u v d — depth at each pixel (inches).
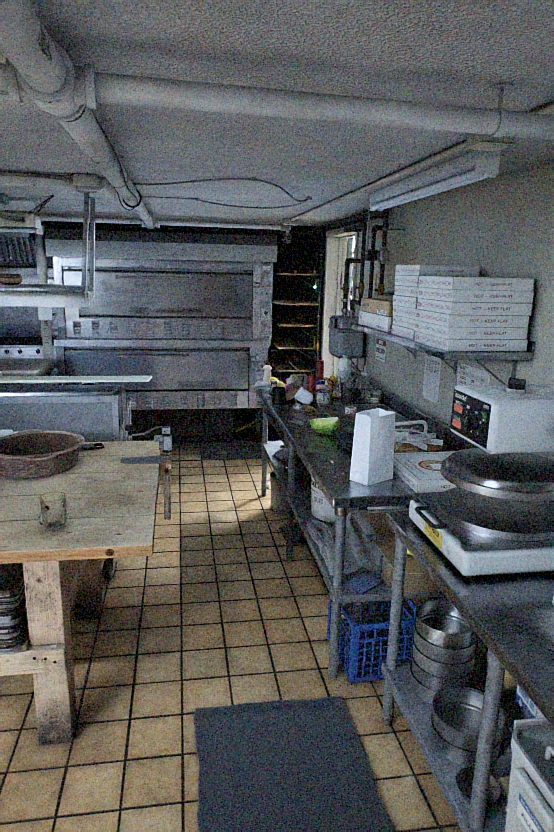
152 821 73.38
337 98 47.15
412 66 46.62
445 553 69.29
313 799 76.67
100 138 58.60
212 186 116.25
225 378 225.56
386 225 135.72
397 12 37.06
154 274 212.17
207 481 191.65
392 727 89.61
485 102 55.85
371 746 85.78
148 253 204.67
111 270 210.77
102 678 98.70
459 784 67.77
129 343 215.19
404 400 138.87
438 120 49.34
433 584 95.33
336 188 115.13
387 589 95.92
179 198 133.46
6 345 232.52
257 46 43.20
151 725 88.78
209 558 140.56
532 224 87.67
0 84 41.84
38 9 37.80
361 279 153.80
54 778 79.22
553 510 72.46
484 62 45.39
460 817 64.08
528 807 52.00
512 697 82.19
